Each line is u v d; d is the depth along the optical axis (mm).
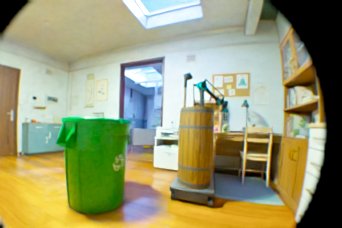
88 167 1272
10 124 3158
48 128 3725
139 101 8864
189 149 1555
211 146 1569
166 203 1560
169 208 1460
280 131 2413
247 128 2041
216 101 2184
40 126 3528
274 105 2450
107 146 1315
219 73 2819
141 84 7095
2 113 2982
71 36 3141
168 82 3246
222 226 1158
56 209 1308
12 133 3206
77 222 1155
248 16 2156
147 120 9409
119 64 3765
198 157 1525
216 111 2845
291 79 1434
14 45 3039
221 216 1307
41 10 2198
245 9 2118
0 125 2956
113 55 3843
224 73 2782
